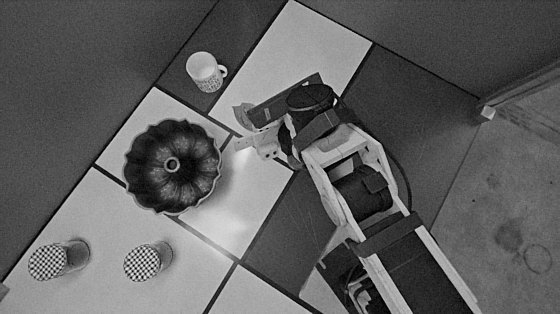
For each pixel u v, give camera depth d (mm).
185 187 693
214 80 705
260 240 679
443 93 762
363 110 750
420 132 738
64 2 448
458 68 711
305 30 800
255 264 667
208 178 698
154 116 743
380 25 728
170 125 669
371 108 752
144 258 579
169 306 647
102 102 636
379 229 259
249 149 726
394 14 674
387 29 727
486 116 711
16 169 534
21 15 406
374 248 249
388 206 271
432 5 599
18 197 572
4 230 586
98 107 633
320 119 262
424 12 624
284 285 658
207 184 699
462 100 758
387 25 716
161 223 685
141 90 734
